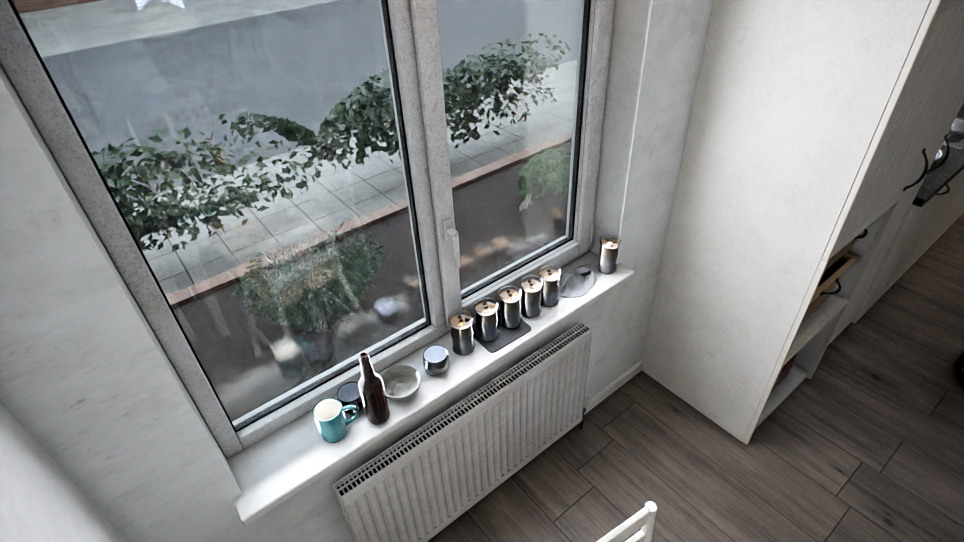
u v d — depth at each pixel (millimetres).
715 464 2358
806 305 1918
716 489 2267
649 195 2052
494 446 2016
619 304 2318
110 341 1027
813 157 1692
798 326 1977
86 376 1028
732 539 2101
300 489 1453
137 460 1183
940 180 2435
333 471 1625
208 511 1382
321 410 1545
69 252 914
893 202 2022
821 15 1517
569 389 2196
